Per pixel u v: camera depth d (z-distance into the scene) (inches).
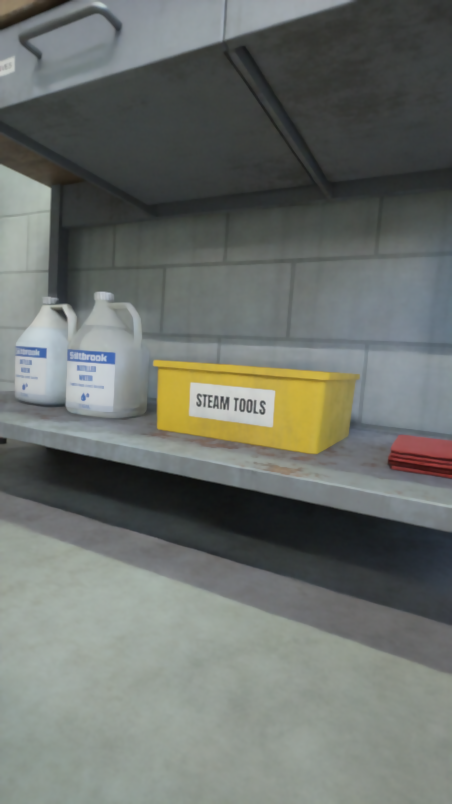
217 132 30.75
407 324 39.84
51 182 54.06
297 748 15.16
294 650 20.38
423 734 16.13
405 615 24.00
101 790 13.23
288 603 24.38
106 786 13.36
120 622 21.58
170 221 50.81
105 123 30.60
